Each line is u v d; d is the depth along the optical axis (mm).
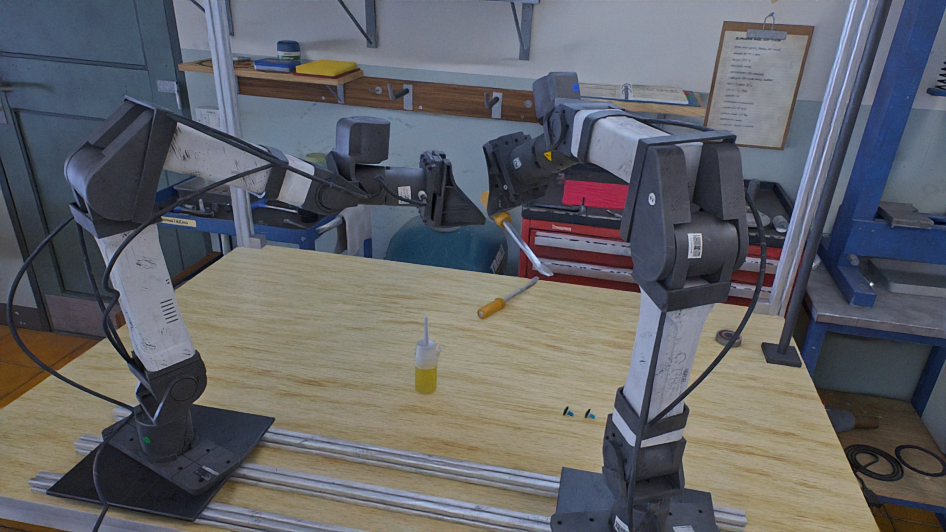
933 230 1575
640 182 607
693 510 806
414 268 1481
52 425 945
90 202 659
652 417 684
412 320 1267
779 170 1878
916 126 1761
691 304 610
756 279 1543
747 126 1835
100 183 659
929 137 1766
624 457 716
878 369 2074
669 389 668
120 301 756
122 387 1032
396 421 988
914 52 1439
